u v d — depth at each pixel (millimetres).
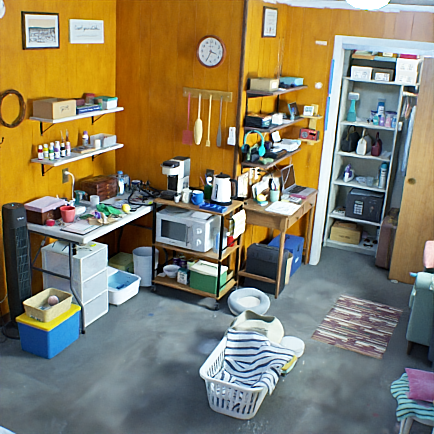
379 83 5518
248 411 3228
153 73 4520
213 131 4428
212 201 4347
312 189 5081
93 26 4271
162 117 4596
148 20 4407
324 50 4775
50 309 3594
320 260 5480
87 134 4503
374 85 5545
